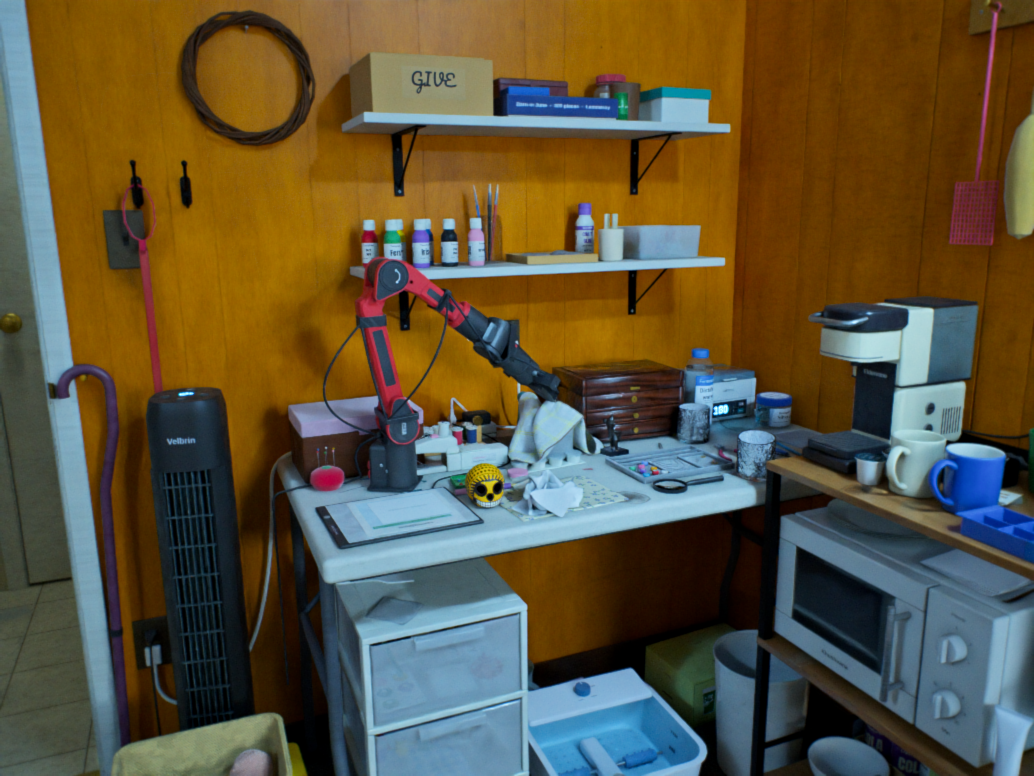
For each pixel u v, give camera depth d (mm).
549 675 2186
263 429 1776
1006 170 1389
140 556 1728
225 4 1589
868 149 1726
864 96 1723
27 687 2225
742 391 2029
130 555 1720
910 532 1409
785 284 2001
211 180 1640
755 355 2132
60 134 1525
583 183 1958
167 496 1504
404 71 1550
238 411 1748
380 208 1782
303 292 1753
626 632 2273
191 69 1560
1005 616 1140
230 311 1703
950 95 1536
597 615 2223
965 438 1543
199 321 1683
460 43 1780
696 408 1879
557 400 1765
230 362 1722
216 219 1658
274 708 1912
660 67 1977
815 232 1891
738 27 2039
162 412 1471
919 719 1269
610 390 1810
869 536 1418
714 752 1917
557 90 1771
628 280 2058
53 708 2128
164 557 1535
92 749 1961
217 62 1603
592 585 2197
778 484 1507
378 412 1547
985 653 1150
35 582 2839
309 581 1885
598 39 1902
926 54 1575
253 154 1661
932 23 1557
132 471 1689
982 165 1489
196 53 1560
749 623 2265
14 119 1487
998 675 1157
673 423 1887
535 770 1762
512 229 1910
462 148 1827
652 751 1823
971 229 1477
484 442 1872
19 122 1489
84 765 1904
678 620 2338
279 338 1752
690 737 1751
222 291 1689
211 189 1644
